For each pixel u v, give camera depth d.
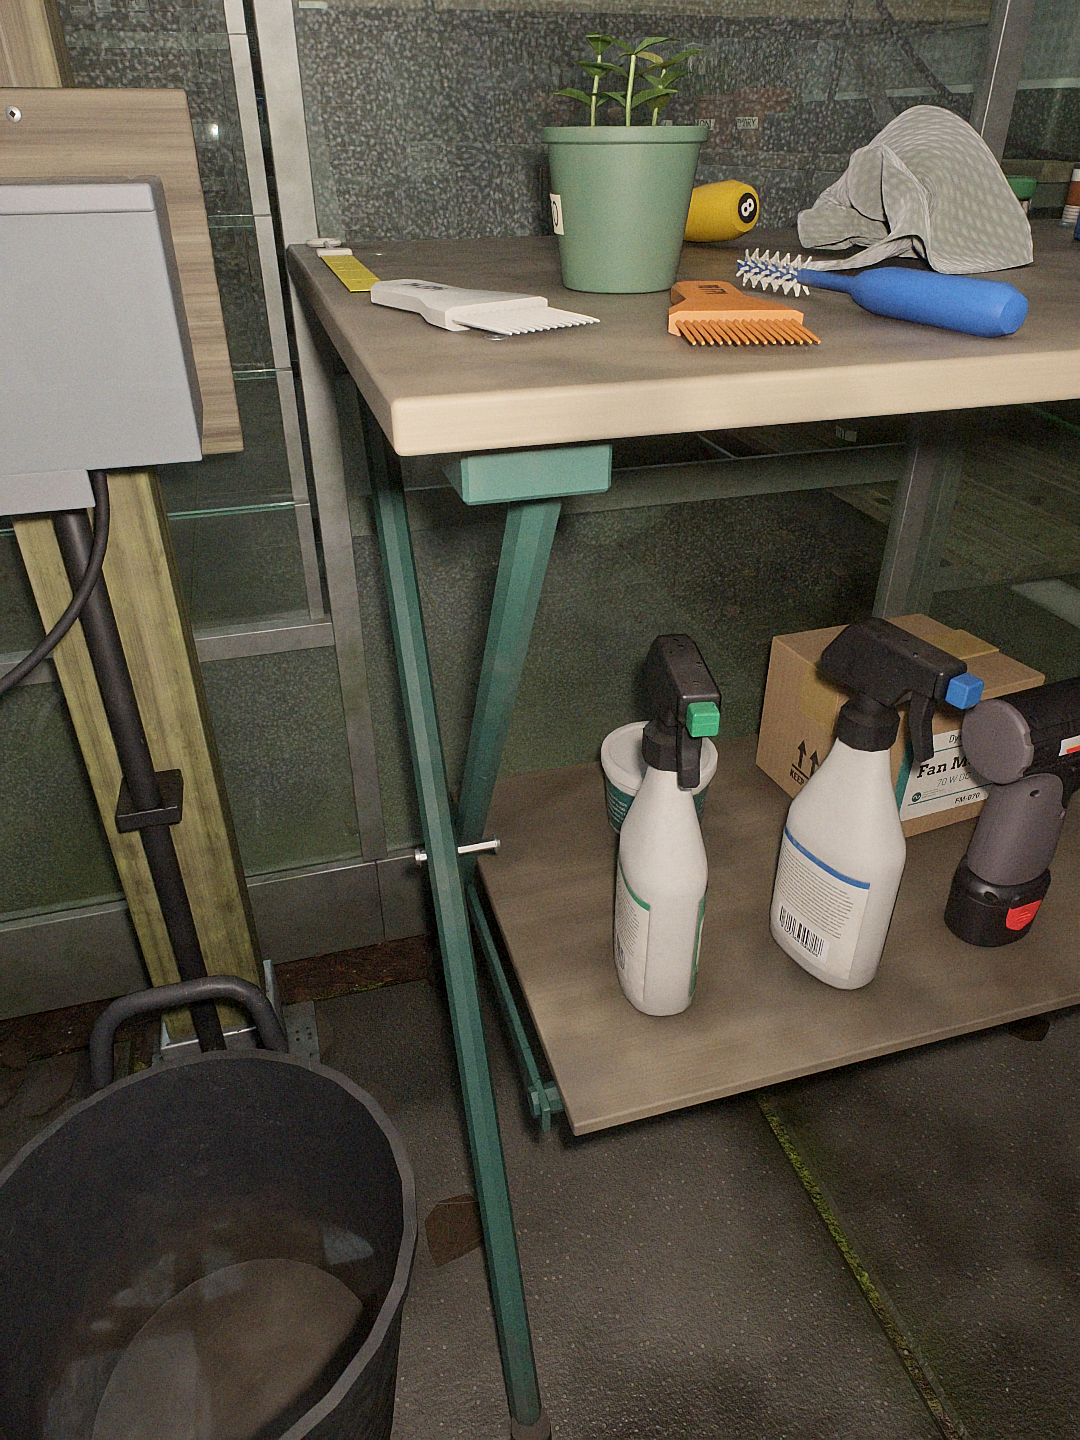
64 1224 0.656
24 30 0.505
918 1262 0.818
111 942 1.035
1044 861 0.695
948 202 0.539
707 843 0.830
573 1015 0.669
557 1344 0.765
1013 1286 0.801
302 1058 0.688
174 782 0.731
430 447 0.296
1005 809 0.669
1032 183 0.709
